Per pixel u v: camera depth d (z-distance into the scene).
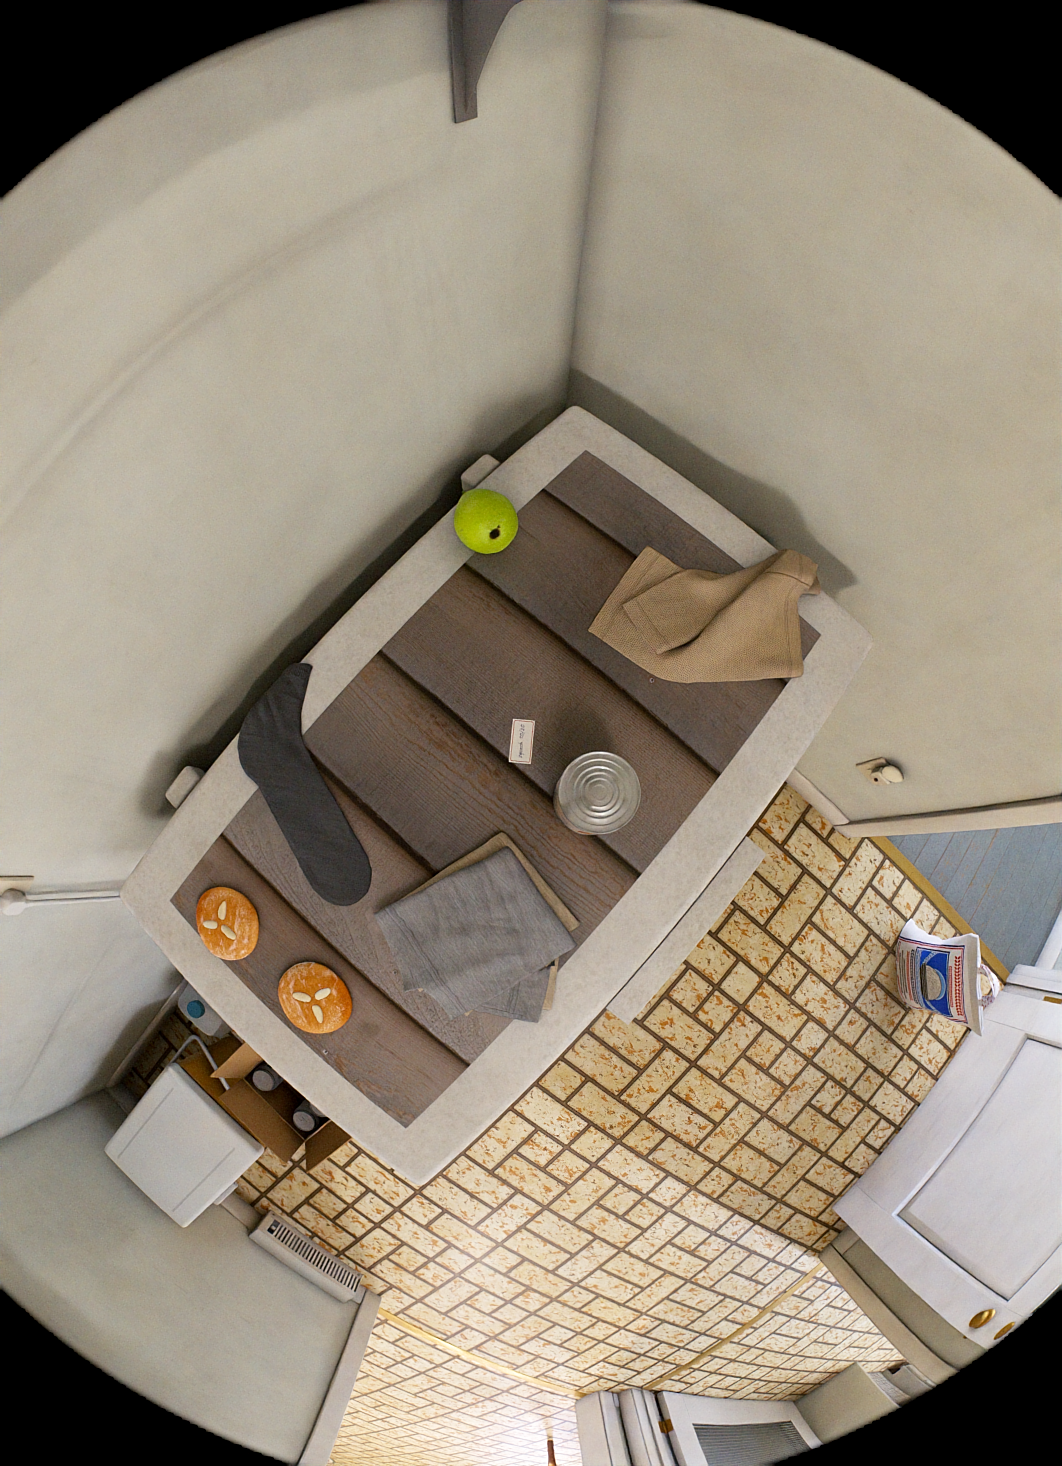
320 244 0.328
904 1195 1.072
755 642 0.682
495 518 0.627
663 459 0.861
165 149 0.146
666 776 0.655
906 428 0.492
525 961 0.603
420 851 0.636
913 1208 1.000
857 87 0.141
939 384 0.412
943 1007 1.186
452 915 0.608
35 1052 0.745
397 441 0.638
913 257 0.308
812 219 0.347
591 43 0.223
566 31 0.194
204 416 0.386
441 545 0.699
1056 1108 0.820
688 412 0.731
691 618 0.678
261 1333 0.779
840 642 0.689
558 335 0.711
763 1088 1.368
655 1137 1.342
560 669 0.674
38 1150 0.798
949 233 0.252
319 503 0.609
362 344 0.466
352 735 0.656
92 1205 0.796
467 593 0.688
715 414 0.698
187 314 0.292
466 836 0.639
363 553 0.768
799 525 0.763
